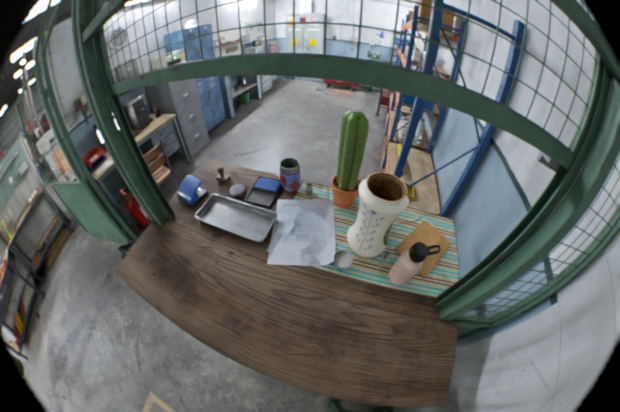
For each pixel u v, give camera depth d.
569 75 0.183
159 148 1.532
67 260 1.363
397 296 0.567
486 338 0.480
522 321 0.342
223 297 0.557
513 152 0.603
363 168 2.567
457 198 1.096
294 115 3.596
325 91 4.617
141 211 1.739
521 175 0.540
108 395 0.575
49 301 0.878
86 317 1.017
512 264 0.276
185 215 0.766
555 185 0.185
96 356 0.796
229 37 3.128
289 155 2.724
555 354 0.139
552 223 0.185
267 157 2.692
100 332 0.982
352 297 0.572
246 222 0.750
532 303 0.321
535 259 0.222
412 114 0.903
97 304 1.160
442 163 1.541
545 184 0.392
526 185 0.503
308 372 0.423
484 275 0.363
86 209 1.237
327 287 0.595
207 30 2.174
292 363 0.439
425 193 1.475
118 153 0.459
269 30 4.200
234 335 0.482
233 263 0.638
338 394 0.378
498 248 0.327
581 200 0.118
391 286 0.590
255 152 2.774
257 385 1.018
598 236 0.125
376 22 3.608
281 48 4.779
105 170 1.384
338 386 0.395
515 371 0.252
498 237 0.639
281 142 2.947
